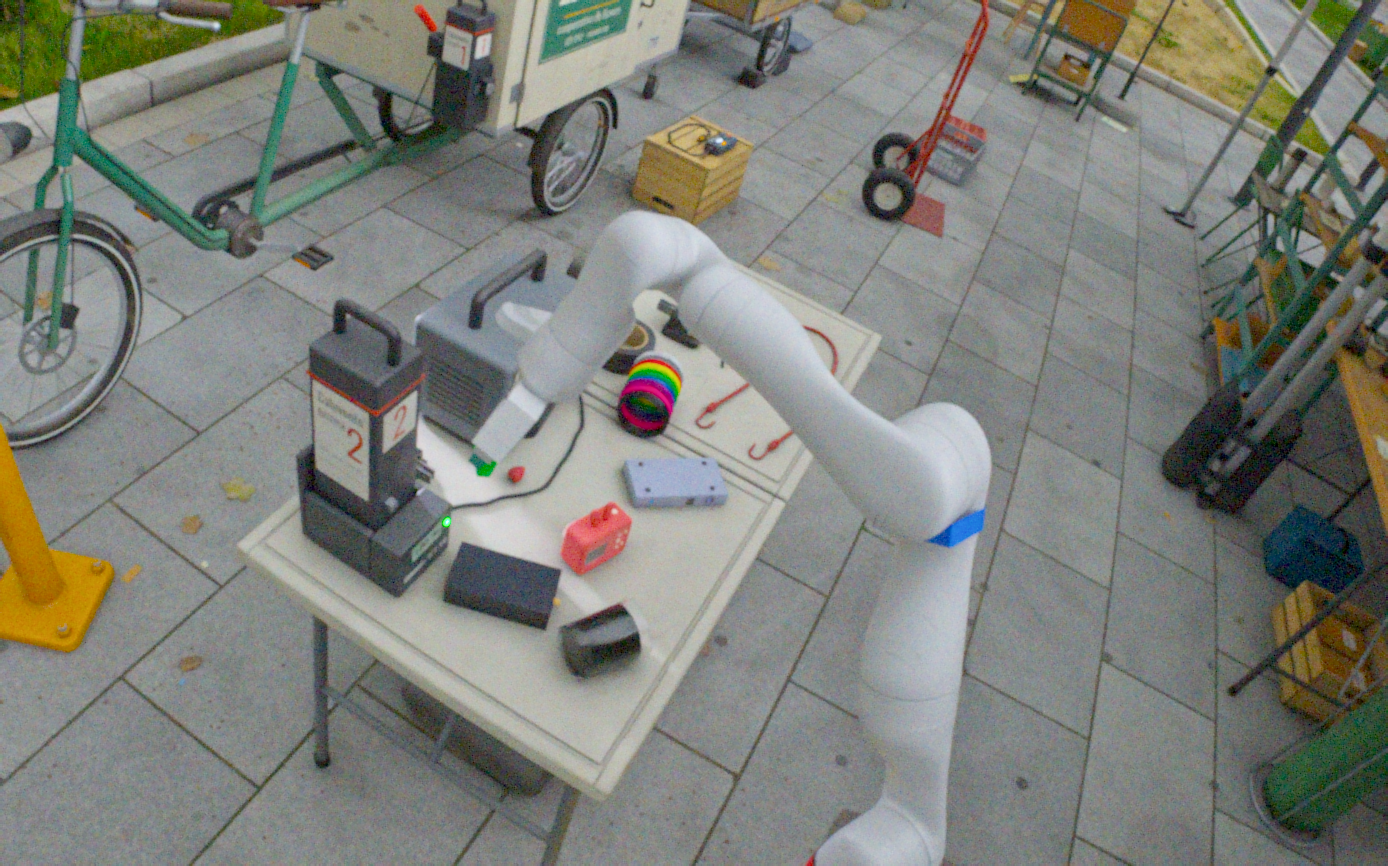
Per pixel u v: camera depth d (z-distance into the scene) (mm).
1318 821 2037
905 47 6354
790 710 2053
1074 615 2502
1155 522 2925
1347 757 1928
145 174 2939
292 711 1743
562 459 1422
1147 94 7693
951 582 736
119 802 1511
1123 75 7980
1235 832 2069
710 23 5554
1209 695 2398
